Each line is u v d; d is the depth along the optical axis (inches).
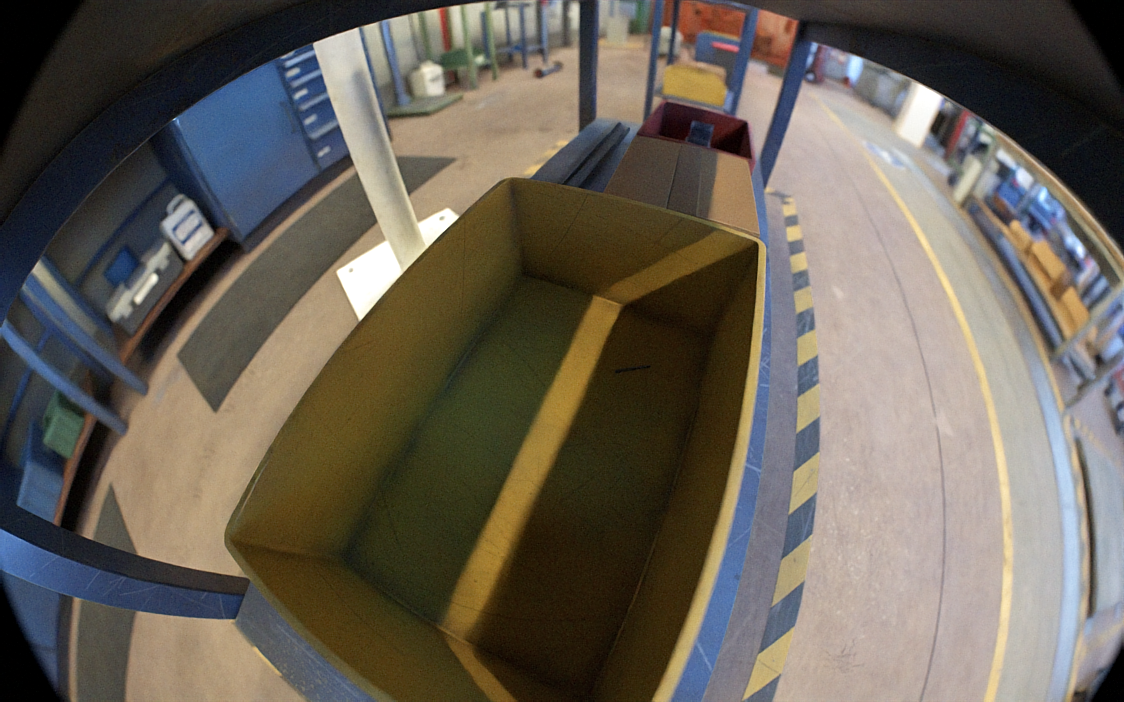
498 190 18.33
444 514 16.33
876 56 10.47
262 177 40.76
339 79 17.92
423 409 18.97
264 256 43.87
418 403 18.31
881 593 18.89
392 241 33.31
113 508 17.68
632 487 17.25
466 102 81.85
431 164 56.26
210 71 5.51
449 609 13.69
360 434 14.28
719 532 8.62
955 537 19.89
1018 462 22.46
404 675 7.37
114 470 20.92
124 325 24.02
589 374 20.96
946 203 68.37
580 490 17.19
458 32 92.30
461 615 13.57
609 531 16.03
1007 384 29.71
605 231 19.42
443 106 79.18
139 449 23.77
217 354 32.64
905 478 24.40
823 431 27.82
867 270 41.48
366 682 5.97
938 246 49.69
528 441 18.65
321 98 43.25
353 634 8.05
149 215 31.84
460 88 94.57
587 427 19.11
